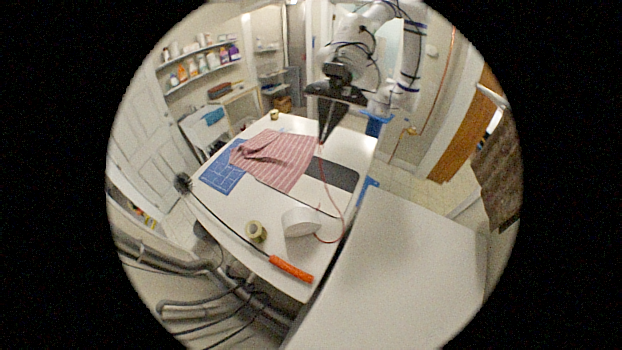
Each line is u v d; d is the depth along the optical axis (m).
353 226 0.409
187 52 0.762
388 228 0.395
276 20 1.560
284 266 0.310
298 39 1.950
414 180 1.769
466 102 0.780
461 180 1.779
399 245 0.359
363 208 0.440
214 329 0.354
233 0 0.663
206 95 1.463
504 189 0.165
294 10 1.422
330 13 0.882
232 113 2.048
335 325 0.234
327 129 0.305
